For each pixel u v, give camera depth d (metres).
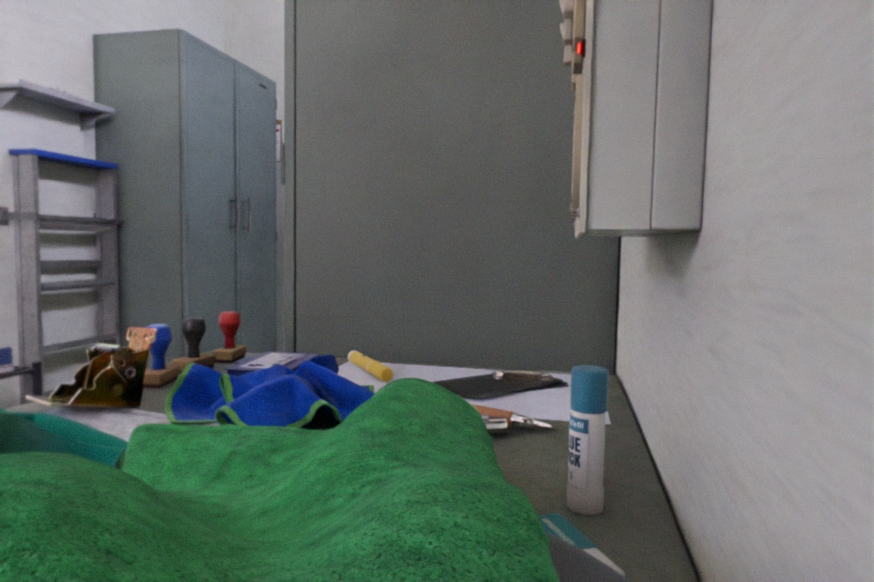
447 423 0.297
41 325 2.267
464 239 0.824
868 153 0.142
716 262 0.283
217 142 2.797
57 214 2.469
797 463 0.178
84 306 2.624
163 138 2.574
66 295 2.528
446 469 0.217
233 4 3.575
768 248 0.210
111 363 0.522
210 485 0.296
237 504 0.261
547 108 0.788
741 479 0.232
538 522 0.175
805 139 0.180
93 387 0.550
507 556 0.147
